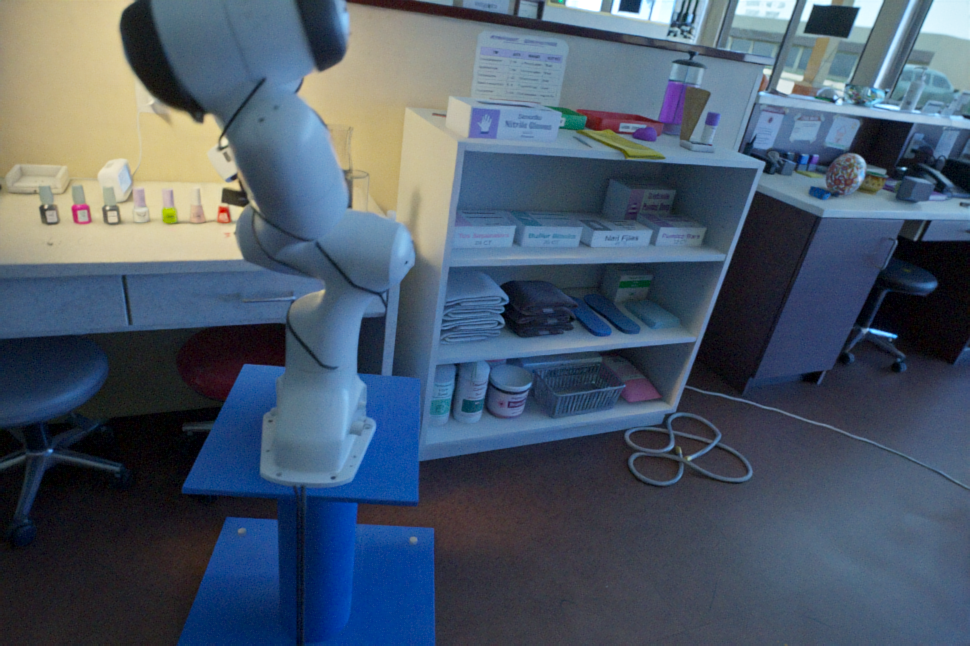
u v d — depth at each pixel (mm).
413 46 1542
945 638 1453
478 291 1618
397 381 1187
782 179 2344
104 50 1309
